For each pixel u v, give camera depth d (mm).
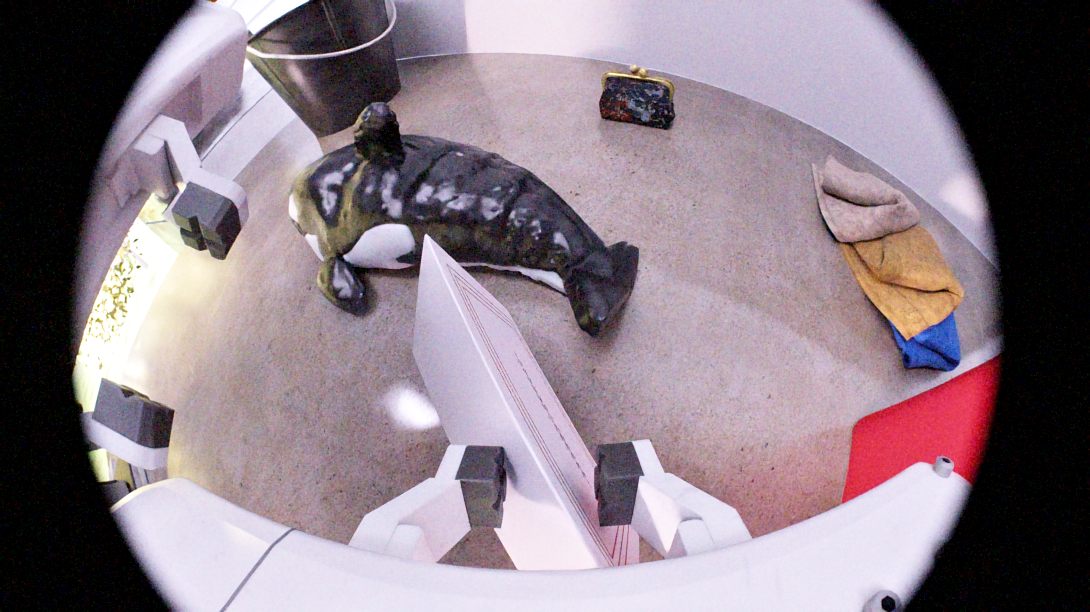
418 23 529
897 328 185
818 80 285
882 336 209
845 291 236
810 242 265
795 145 333
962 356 166
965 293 193
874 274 221
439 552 66
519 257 253
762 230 278
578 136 367
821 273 248
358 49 369
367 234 256
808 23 220
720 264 267
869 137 289
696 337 243
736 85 387
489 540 199
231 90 68
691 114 373
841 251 254
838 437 185
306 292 320
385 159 251
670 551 54
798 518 167
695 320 249
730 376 225
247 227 418
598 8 383
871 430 156
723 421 212
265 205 434
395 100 506
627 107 351
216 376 293
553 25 447
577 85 432
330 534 206
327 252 286
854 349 212
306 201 273
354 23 331
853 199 237
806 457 186
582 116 388
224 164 638
